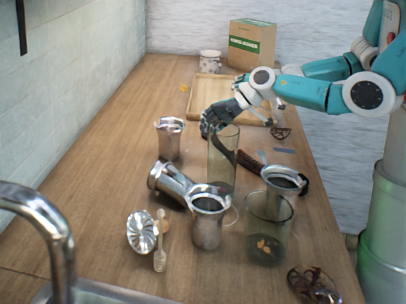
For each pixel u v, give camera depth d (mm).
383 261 821
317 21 1568
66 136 951
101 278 594
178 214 730
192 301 553
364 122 1607
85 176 854
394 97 613
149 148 965
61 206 757
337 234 675
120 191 800
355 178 1672
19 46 718
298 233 678
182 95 1295
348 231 1736
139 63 1644
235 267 610
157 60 1681
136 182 829
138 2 1611
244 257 629
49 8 828
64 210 746
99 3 1139
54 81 870
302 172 856
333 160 1681
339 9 1534
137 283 584
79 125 1032
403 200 769
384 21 789
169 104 1225
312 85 725
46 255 639
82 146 980
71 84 965
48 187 817
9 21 681
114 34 1301
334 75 970
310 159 906
